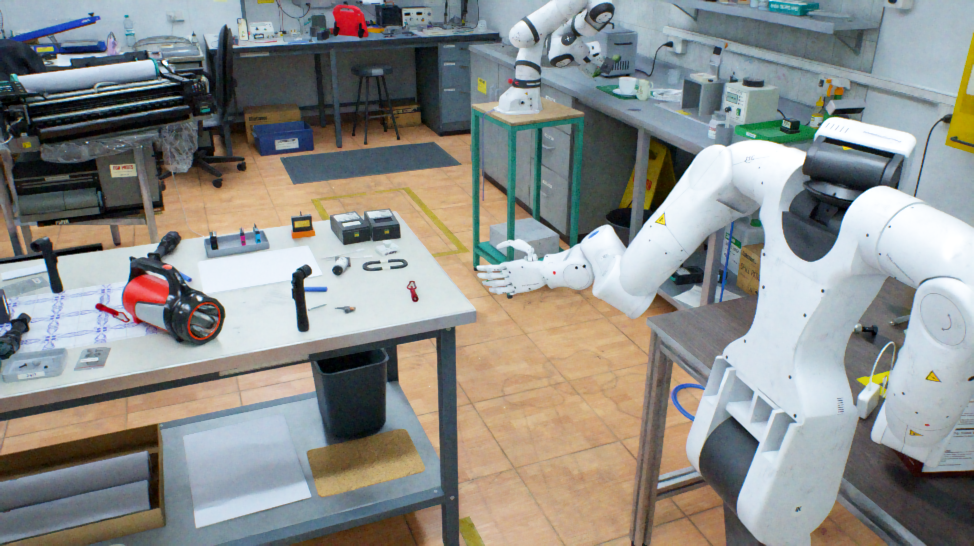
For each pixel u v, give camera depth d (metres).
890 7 2.721
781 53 3.283
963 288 0.856
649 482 2.108
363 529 2.292
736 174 1.213
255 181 5.202
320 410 2.436
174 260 2.108
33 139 3.285
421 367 3.105
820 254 1.055
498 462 2.574
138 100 3.661
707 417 1.257
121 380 1.594
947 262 0.875
